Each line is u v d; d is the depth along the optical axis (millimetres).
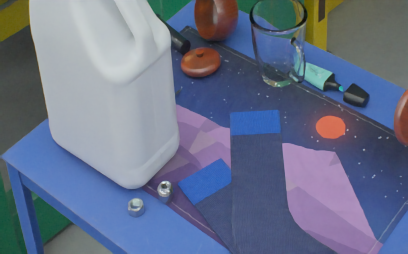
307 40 1908
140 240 1057
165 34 1050
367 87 1242
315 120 1196
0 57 2836
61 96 1098
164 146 1113
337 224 1053
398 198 1078
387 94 1227
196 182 1117
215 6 1360
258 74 1279
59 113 1123
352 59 1927
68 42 1028
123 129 1046
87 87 1043
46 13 1038
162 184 1098
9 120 2595
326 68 1280
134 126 1048
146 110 1057
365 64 1911
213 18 1363
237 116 1207
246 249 1024
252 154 1149
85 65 1023
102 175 1146
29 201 1258
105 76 1006
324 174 1118
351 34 1996
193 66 1274
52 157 1178
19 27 2262
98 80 1019
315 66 1258
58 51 1051
